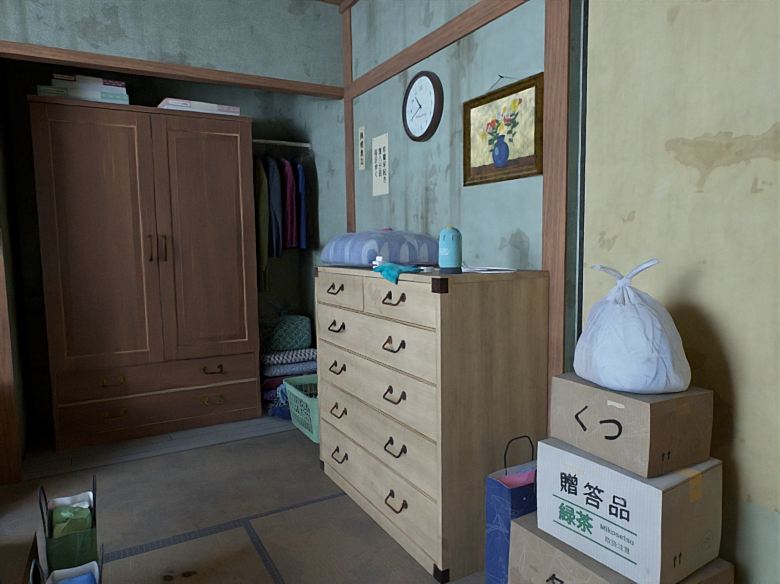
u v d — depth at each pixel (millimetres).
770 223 1214
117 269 2830
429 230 2409
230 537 1948
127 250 2846
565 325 1747
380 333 1911
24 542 1398
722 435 1336
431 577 1698
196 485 2373
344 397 2226
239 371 3206
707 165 1328
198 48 2682
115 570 1760
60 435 2778
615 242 1574
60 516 1466
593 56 1602
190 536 1958
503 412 1724
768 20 1193
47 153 2639
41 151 2627
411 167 2510
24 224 3116
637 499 1169
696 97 1342
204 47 2696
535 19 1781
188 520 2072
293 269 3930
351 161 3040
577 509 1306
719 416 1339
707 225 1337
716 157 1308
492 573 1598
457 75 2164
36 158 2619
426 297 1634
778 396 1220
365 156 2911
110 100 2868
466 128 2103
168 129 2900
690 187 1369
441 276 1574
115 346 2855
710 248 1334
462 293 1607
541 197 1805
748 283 1262
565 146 1687
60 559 1349
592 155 1626
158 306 2940
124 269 2846
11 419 2411
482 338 1658
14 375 2579
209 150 3008
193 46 2670
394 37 2573
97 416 2854
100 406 2857
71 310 2743
